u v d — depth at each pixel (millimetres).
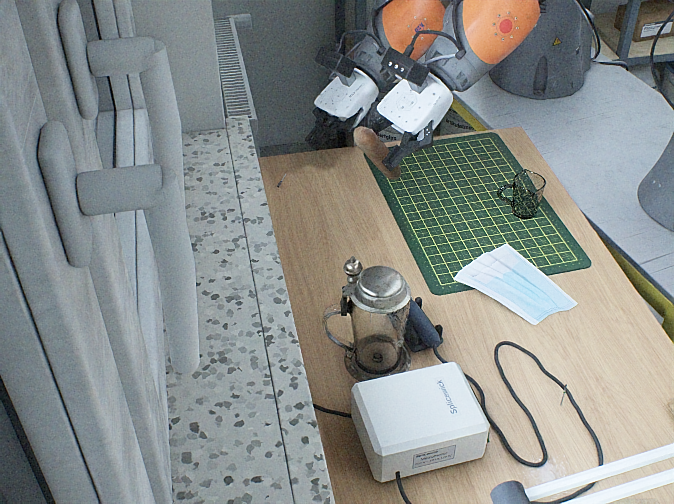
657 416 1170
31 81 355
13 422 405
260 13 2672
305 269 1417
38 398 404
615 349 1269
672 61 2938
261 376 912
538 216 1521
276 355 936
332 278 1399
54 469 442
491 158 1668
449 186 1595
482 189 1586
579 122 1913
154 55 473
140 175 369
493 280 1374
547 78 1971
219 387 900
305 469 819
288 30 2731
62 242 376
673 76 2907
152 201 372
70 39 450
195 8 1172
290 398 888
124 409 503
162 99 492
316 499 792
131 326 600
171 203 378
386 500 1070
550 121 1917
